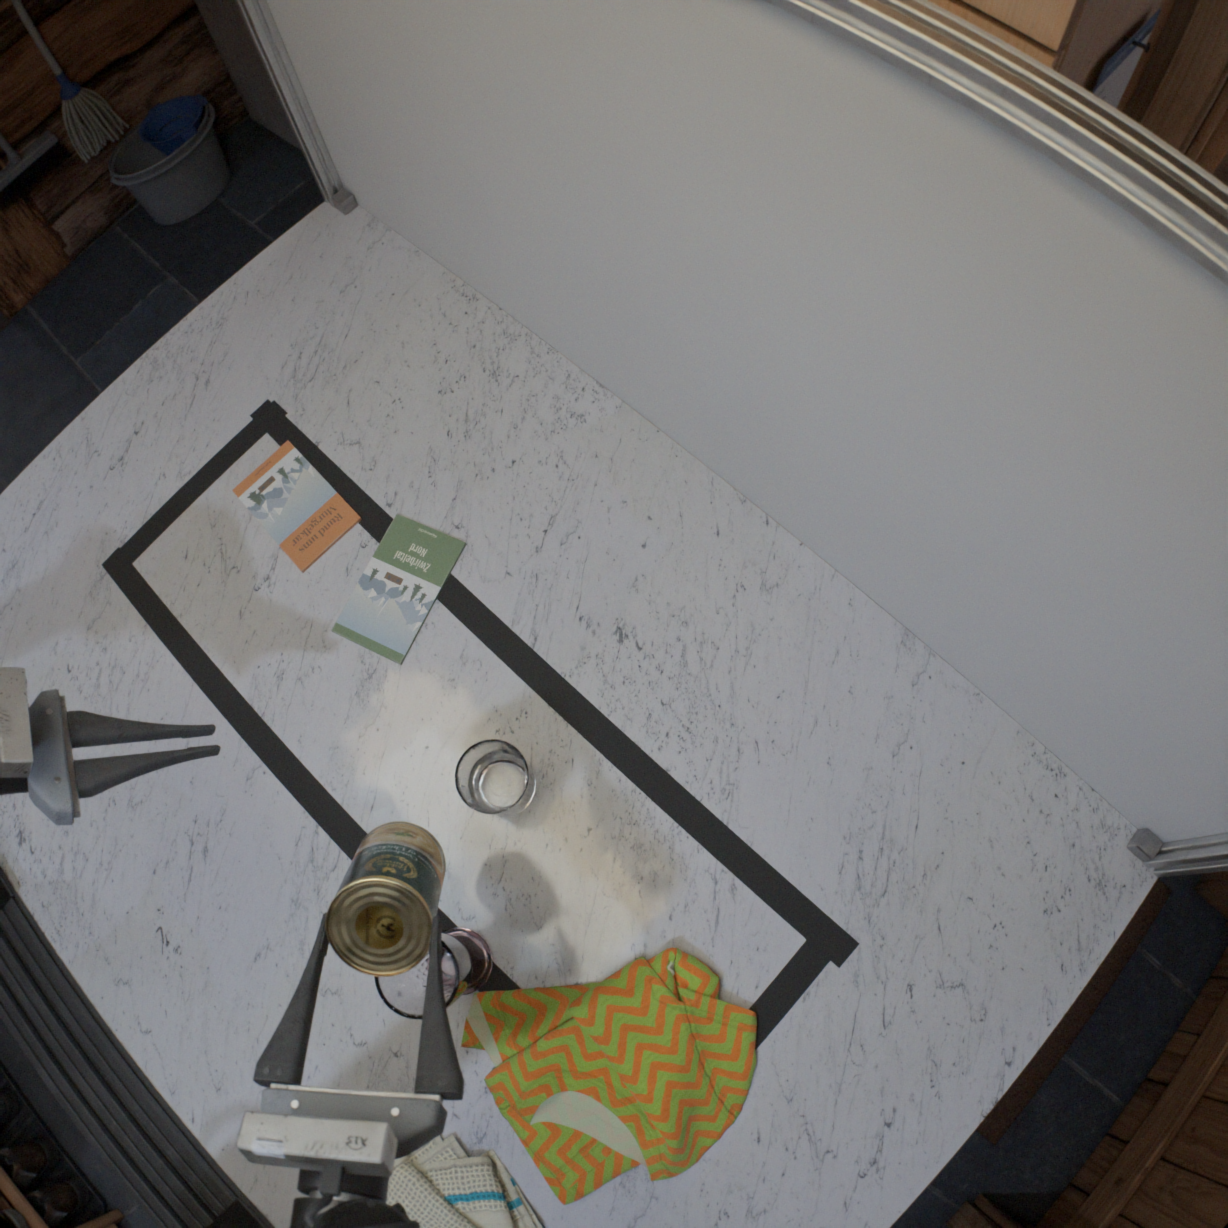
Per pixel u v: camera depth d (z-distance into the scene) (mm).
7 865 973
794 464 933
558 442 1131
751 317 777
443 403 1160
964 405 648
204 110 2329
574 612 1053
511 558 1080
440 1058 516
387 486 1122
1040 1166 1538
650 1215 824
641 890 944
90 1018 885
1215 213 346
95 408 1196
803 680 1013
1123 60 558
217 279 2391
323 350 1201
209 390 1191
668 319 891
